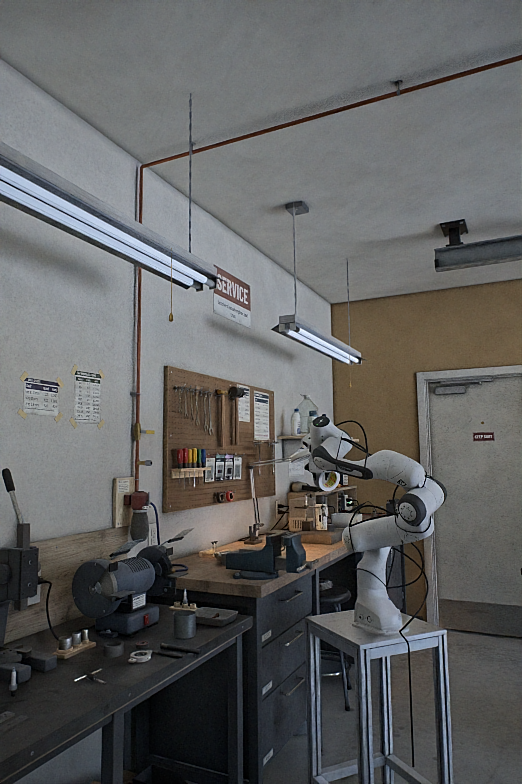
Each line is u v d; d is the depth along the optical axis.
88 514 2.163
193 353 2.917
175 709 2.266
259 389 3.554
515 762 2.513
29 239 1.982
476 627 4.324
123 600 1.884
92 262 2.267
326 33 1.818
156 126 2.318
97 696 1.372
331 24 1.780
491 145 2.488
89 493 2.174
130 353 2.451
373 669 3.623
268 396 3.667
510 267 4.120
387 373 4.771
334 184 2.830
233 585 2.141
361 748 1.898
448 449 4.544
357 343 4.913
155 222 2.679
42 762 1.213
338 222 3.292
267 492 3.570
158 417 2.608
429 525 1.981
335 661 3.772
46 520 1.976
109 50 1.883
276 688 2.280
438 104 2.193
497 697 3.186
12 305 1.899
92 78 2.021
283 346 4.011
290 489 3.971
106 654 1.643
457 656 3.840
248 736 2.118
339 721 2.919
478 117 2.280
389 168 2.678
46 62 1.937
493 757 2.557
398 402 4.706
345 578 3.476
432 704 3.106
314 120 2.288
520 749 2.623
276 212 3.147
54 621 1.953
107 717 1.400
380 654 1.959
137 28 1.788
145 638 1.809
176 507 2.655
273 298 3.900
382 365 4.796
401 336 4.750
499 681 3.410
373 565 2.163
